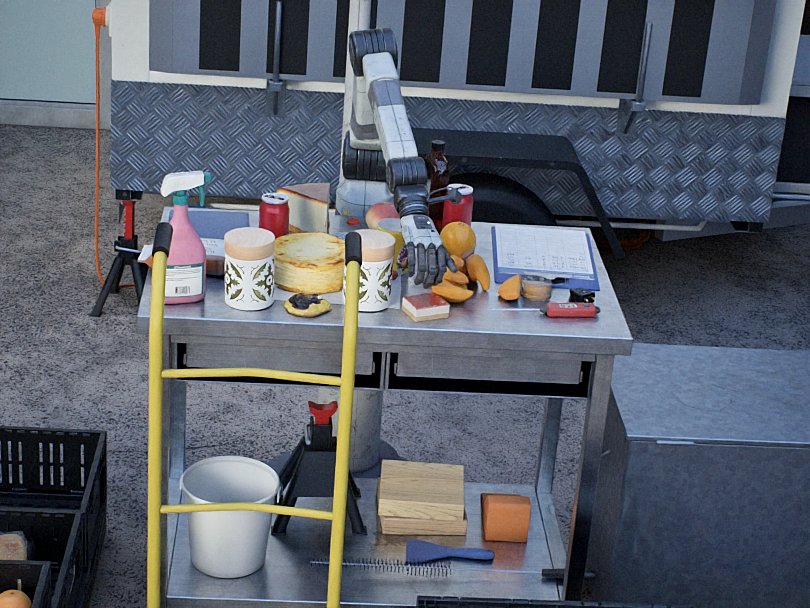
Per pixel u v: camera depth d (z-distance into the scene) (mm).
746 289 5915
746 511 3637
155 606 3184
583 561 3568
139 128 5088
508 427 4837
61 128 6991
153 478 3063
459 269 3469
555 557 3812
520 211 5031
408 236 3305
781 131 5177
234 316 3279
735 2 4868
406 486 3880
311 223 3666
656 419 3622
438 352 3355
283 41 4861
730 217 5291
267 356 3398
